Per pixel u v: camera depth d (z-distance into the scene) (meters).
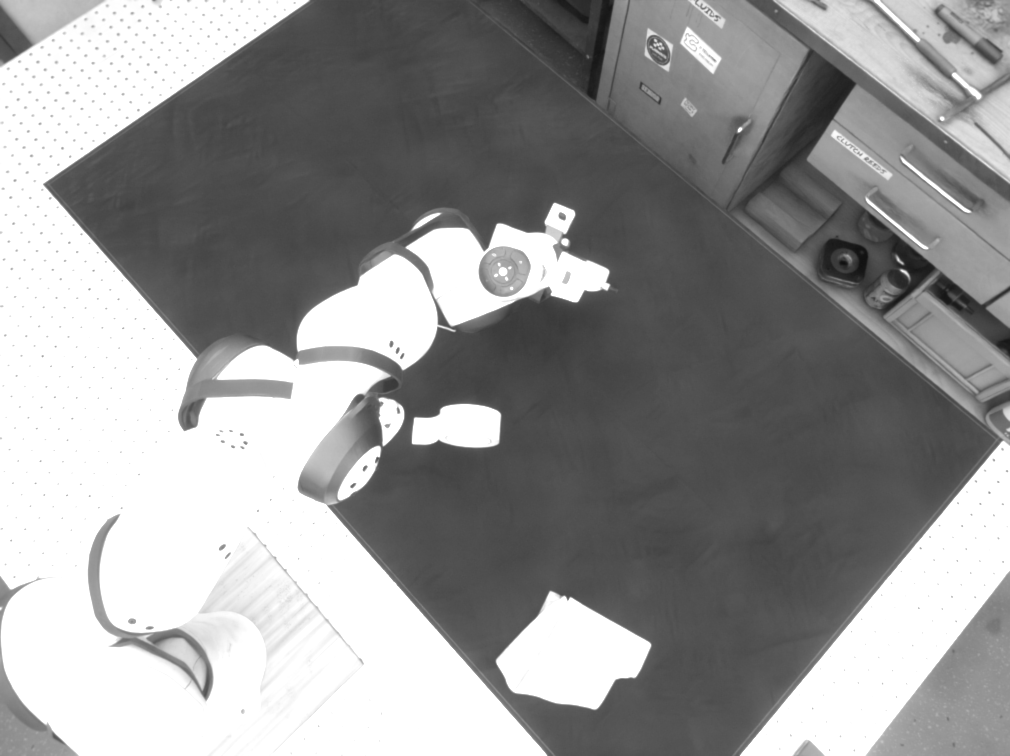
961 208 1.246
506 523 1.139
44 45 1.429
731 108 1.572
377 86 1.404
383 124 1.376
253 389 0.716
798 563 1.123
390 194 1.327
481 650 1.079
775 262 1.290
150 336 1.235
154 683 0.714
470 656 1.076
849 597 1.108
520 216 1.315
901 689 1.068
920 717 1.697
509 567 1.117
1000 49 1.204
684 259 1.290
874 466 1.173
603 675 1.058
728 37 1.447
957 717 1.697
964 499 1.158
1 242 1.289
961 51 1.220
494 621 1.092
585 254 1.291
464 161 1.351
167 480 0.655
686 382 1.216
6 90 1.394
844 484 1.163
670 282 1.275
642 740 1.042
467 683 1.065
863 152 1.379
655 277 1.278
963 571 1.123
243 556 1.110
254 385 0.719
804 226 1.871
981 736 1.685
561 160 1.354
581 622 1.084
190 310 1.250
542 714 1.052
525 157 1.355
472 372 1.218
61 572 1.110
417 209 1.318
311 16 1.457
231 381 0.722
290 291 1.263
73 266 1.276
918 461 1.177
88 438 1.177
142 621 0.676
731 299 1.266
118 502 1.144
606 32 2.060
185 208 1.314
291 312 1.250
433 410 1.197
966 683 1.721
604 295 1.266
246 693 1.007
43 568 1.111
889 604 1.106
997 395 1.672
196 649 0.862
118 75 1.408
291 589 1.096
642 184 1.339
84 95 1.392
